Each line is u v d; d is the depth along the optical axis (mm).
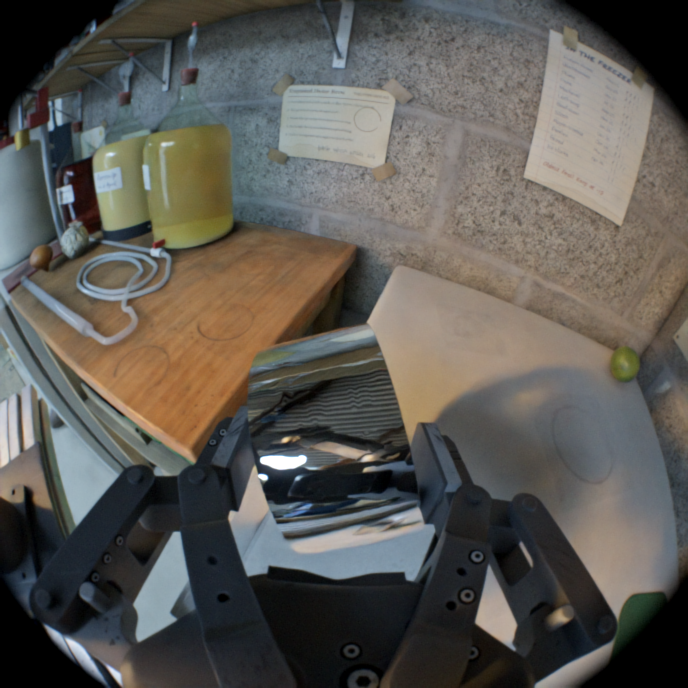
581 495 218
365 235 549
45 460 151
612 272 386
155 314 331
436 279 496
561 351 398
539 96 267
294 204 552
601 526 187
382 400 97
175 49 344
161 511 64
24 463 126
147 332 306
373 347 111
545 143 314
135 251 454
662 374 352
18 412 160
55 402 536
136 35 233
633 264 353
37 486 119
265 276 418
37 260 341
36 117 234
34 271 410
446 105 342
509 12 177
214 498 66
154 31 248
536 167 346
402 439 92
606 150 263
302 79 374
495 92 295
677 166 190
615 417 302
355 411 96
